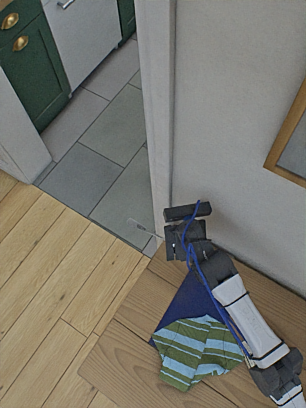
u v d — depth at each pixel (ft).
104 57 8.132
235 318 2.391
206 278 2.445
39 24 5.992
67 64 7.142
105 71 8.446
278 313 3.503
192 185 3.062
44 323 6.006
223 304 2.468
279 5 1.373
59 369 5.691
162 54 1.863
